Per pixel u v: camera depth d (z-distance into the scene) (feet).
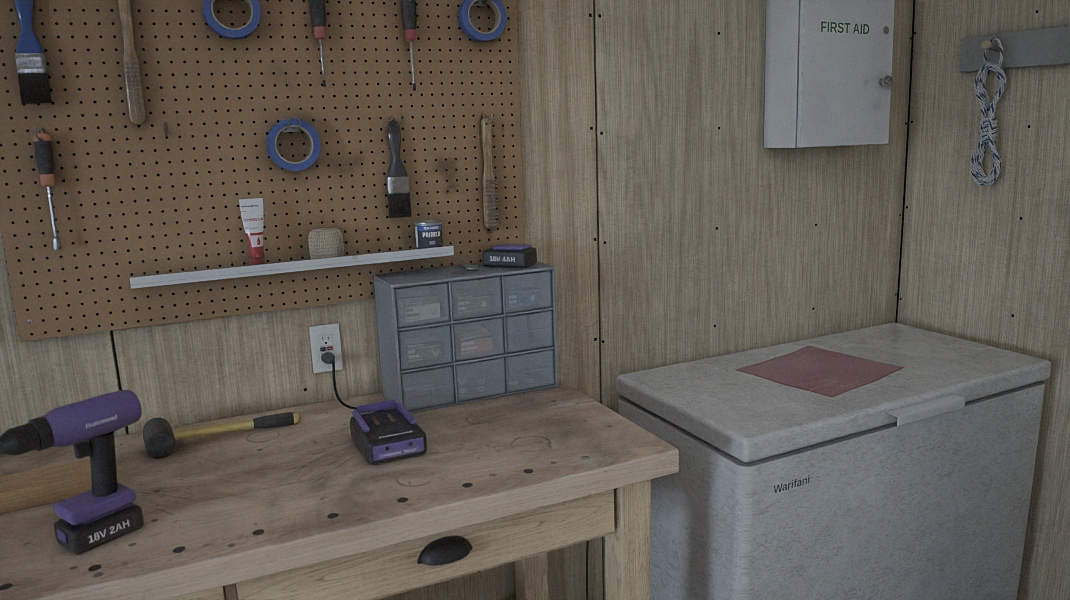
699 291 7.415
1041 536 7.377
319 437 5.277
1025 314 7.296
